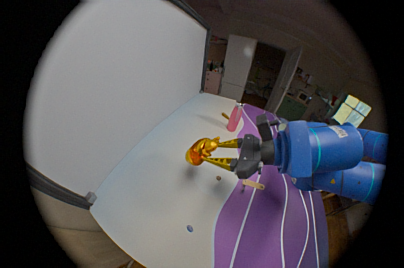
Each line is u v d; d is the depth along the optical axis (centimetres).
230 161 21.2
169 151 48.7
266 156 16.7
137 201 28.0
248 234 23.4
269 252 16.6
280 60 286.6
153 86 46.9
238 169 16.5
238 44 142.7
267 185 39.2
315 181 14.8
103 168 28.8
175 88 68.2
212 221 27.4
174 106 76.6
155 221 24.3
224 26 155.4
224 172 43.6
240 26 144.1
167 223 24.8
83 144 19.0
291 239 18.2
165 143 52.3
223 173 43.2
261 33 138.6
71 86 10.4
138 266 27.7
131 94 35.4
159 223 24.2
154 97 51.2
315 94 150.2
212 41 177.3
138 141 49.5
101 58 15.8
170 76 56.9
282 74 168.5
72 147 14.7
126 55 24.0
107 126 28.4
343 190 7.1
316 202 28.2
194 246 20.0
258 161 16.4
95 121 22.6
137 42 24.7
